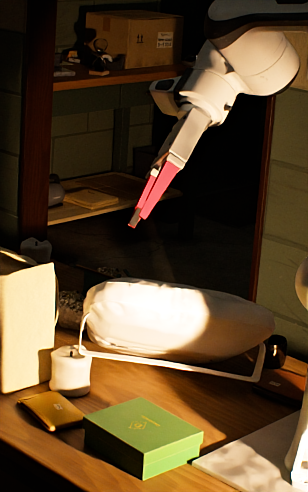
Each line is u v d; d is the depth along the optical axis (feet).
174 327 6.011
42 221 12.970
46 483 5.651
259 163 21.214
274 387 6.212
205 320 5.969
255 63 5.242
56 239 16.794
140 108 18.324
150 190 5.195
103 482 5.181
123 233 17.321
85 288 7.272
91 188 16.847
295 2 4.950
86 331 6.992
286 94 9.727
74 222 17.721
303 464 5.227
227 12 5.112
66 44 16.715
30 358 6.089
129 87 15.337
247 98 20.732
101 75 14.909
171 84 5.509
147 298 5.897
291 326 10.182
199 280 15.420
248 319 5.999
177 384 6.314
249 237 17.566
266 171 10.018
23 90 12.350
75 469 5.282
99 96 14.968
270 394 6.197
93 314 6.013
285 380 6.309
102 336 6.250
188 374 6.458
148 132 18.634
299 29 4.934
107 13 15.994
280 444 5.604
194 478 5.275
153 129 18.695
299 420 5.321
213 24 5.152
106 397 6.085
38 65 12.267
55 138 17.084
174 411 5.973
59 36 16.562
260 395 6.238
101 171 18.046
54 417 5.677
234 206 19.241
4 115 12.684
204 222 18.213
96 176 17.609
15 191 12.797
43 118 12.543
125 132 17.790
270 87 5.352
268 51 5.216
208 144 20.284
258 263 10.313
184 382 6.346
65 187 16.831
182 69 15.976
